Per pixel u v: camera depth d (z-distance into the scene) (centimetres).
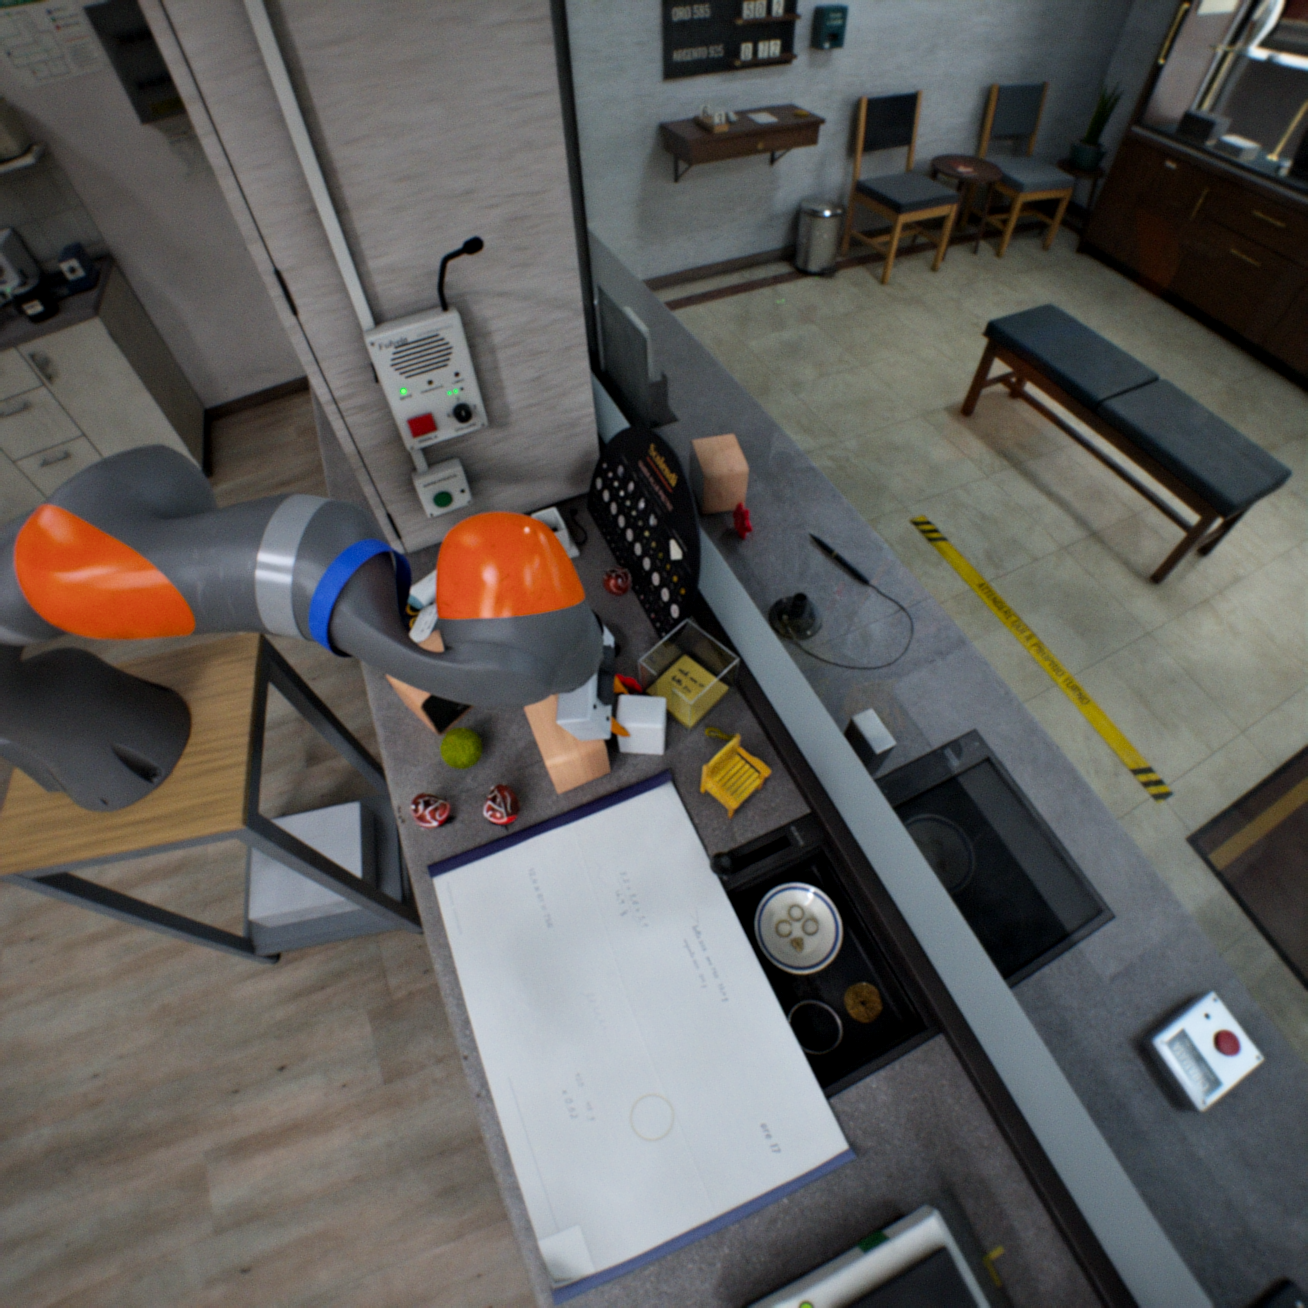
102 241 234.8
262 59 55.1
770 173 332.1
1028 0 302.1
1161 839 171.2
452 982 74.0
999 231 397.1
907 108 321.4
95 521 51.0
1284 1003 142.6
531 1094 66.2
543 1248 57.5
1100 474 259.2
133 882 178.5
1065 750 189.7
